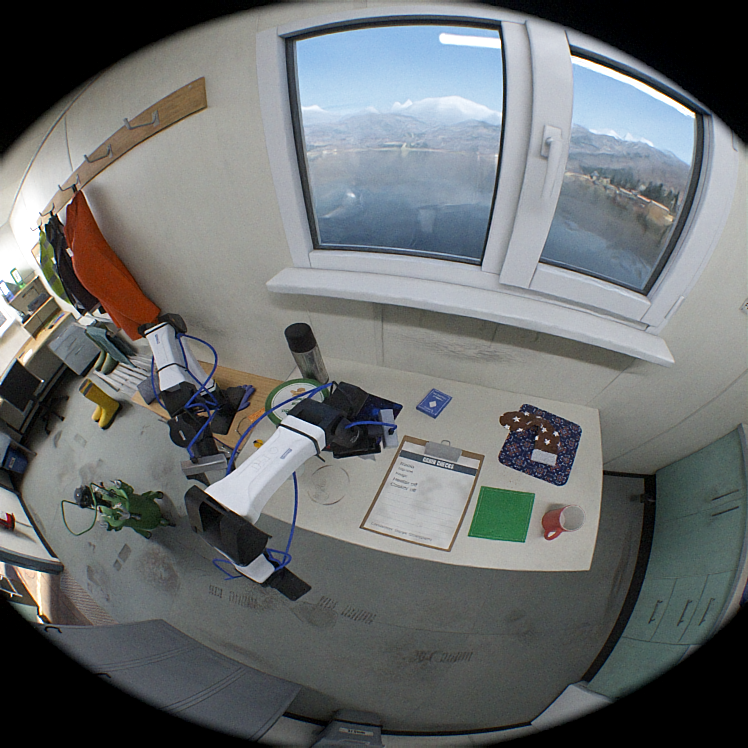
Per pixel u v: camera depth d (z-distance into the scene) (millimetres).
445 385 872
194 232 596
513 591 878
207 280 773
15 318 1080
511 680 400
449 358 801
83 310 984
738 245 157
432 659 625
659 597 395
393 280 581
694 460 753
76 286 812
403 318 715
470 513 602
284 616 821
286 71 179
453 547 544
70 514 973
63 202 433
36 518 798
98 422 1559
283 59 141
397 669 583
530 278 472
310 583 971
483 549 533
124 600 642
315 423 404
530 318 490
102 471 1280
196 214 537
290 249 594
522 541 533
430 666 587
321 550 1099
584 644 477
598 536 998
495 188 371
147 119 215
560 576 885
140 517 894
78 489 666
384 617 840
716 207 131
